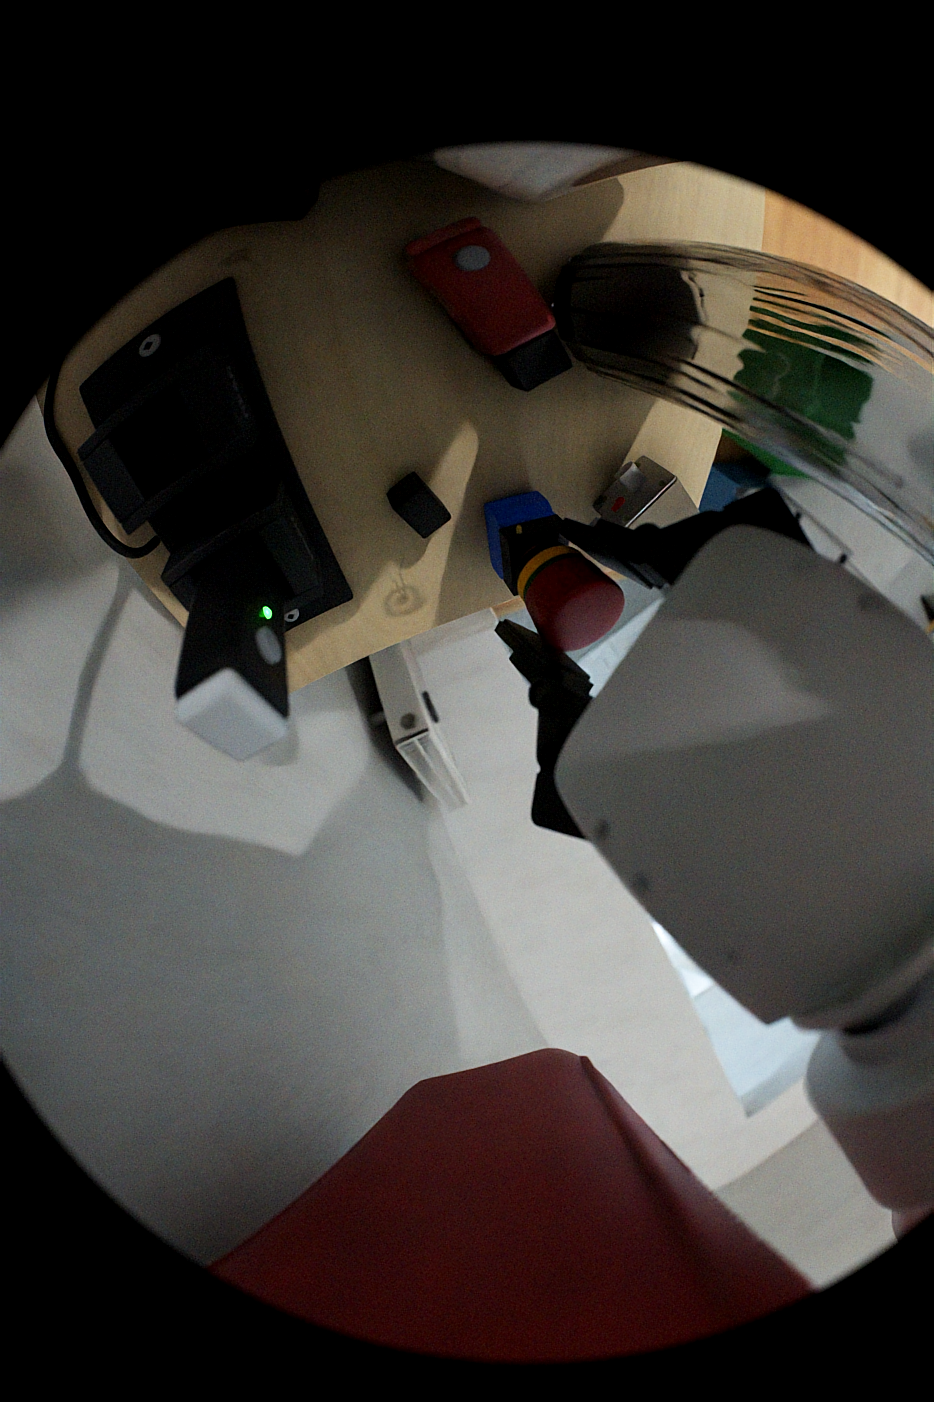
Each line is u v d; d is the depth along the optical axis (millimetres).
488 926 921
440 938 451
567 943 901
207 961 95
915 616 807
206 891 115
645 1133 62
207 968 93
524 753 1116
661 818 82
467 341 80
